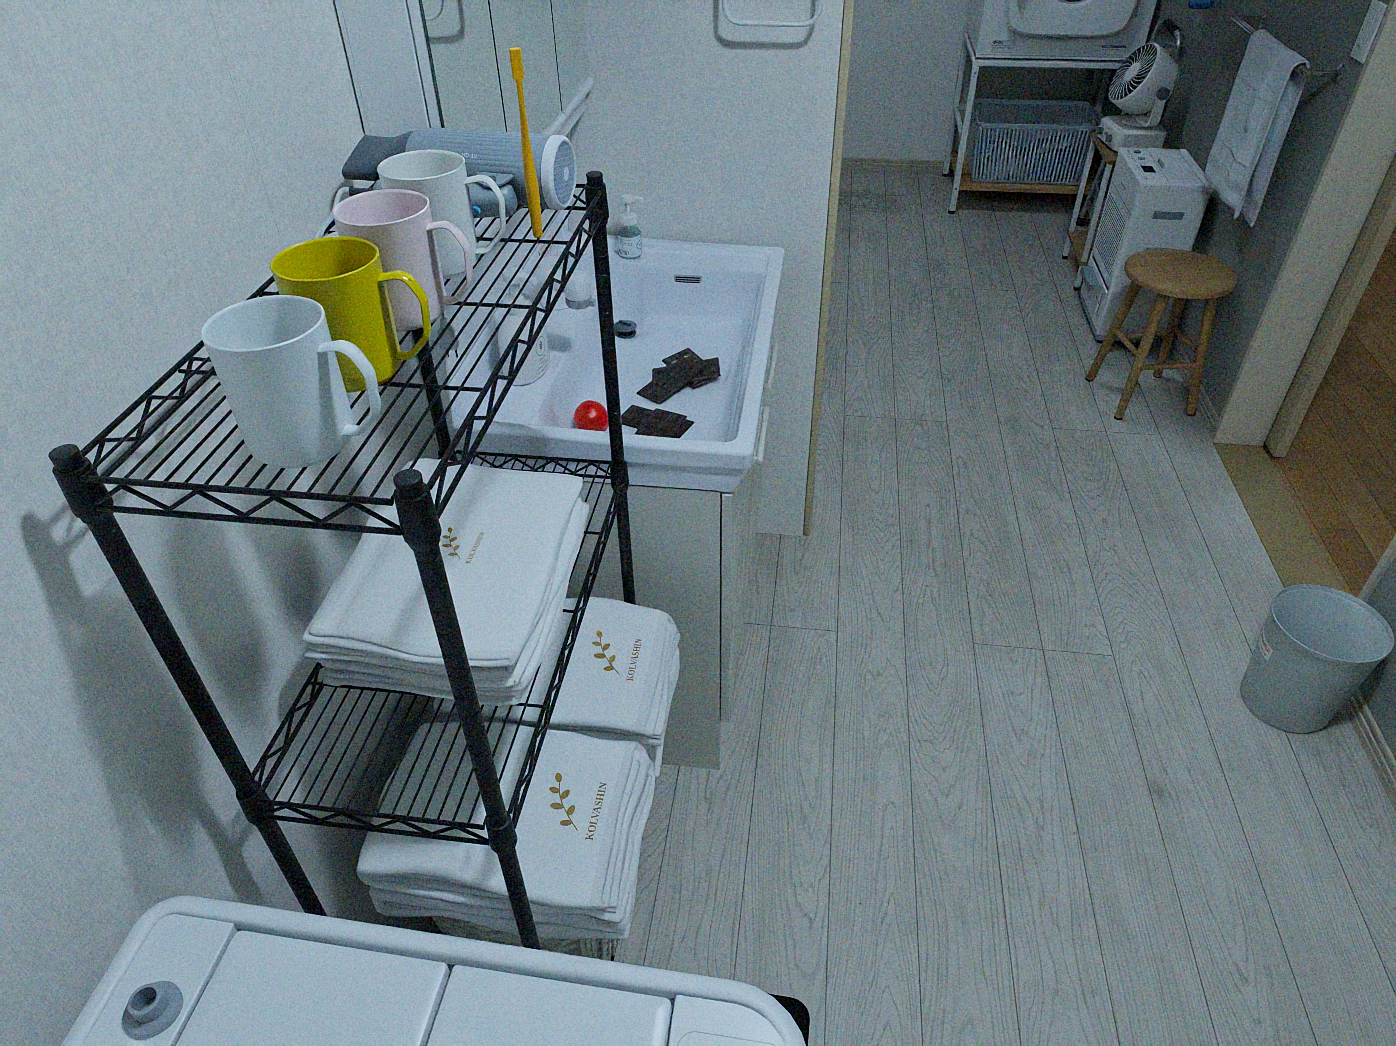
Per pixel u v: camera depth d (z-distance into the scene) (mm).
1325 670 1833
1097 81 4179
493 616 1019
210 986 713
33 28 683
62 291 727
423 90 1133
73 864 784
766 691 2083
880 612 2265
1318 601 1972
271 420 651
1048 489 2623
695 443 1424
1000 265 3727
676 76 1797
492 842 925
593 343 1812
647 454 1429
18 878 729
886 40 4189
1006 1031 1531
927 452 2766
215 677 958
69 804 775
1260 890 1711
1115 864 1754
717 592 1602
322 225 1014
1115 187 3120
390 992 715
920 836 1804
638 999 719
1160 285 2630
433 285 832
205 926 747
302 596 1114
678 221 1980
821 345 2120
